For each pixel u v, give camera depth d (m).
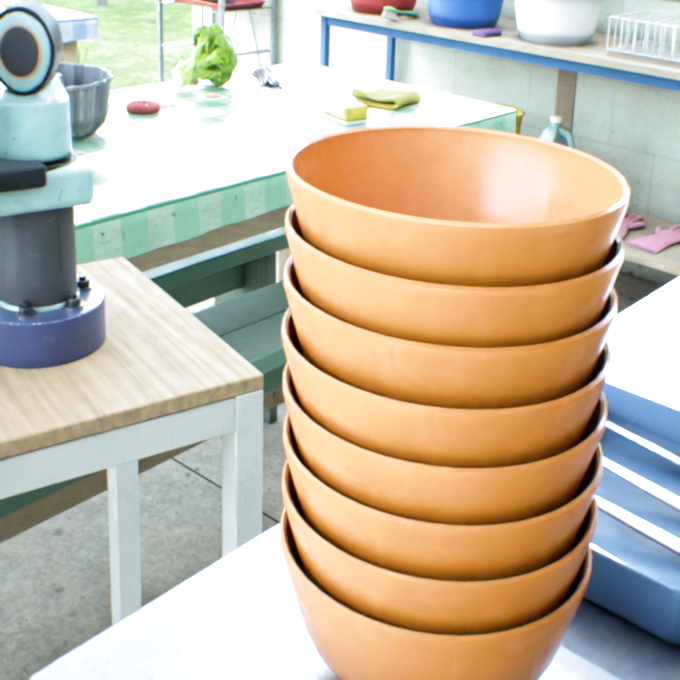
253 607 0.594
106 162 2.086
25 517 2.249
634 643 0.583
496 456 0.442
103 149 2.181
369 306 0.433
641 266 4.297
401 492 0.447
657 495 0.698
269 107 2.623
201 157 2.155
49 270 1.285
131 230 1.835
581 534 0.517
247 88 2.822
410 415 0.433
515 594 0.459
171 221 1.902
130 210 1.831
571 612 0.488
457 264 0.417
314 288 0.457
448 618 0.460
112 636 0.567
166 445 1.237
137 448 1.216
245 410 1.289
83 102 2.182
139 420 1.206
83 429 1.168
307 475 0.477
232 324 2.346
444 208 0.557
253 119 2.496
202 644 0.564
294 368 0.476
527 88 4.503
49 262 1.282
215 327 2.326
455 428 0.432
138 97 2.652
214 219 1.985
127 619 0.580
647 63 3.606
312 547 0.481
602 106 4.285
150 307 1.462
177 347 1.349
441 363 0.426
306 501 0.488
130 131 2.331
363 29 4.367
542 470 0.446
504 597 0.457
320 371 0.456
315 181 0.515
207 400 1.253
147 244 1.868
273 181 2.092
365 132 0.545
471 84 4.689
